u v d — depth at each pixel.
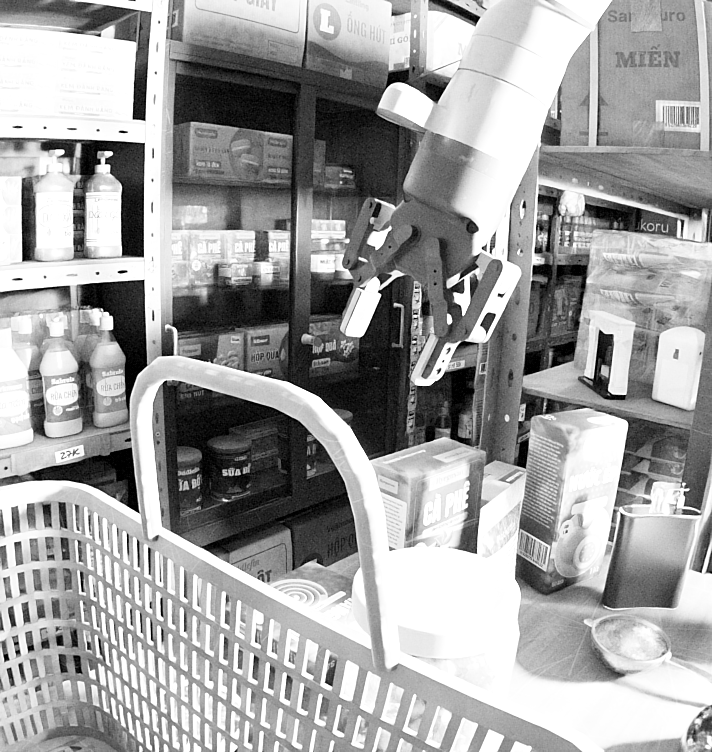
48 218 1.247
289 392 0.260
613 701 0.516
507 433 0.951
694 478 0.767
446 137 0.415
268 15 1.534
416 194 0.433
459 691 0.249
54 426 1.341
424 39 1.916
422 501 0.661
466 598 0.426
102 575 0.426
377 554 0.253
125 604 0.407
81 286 1.659
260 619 0.573
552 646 0.605
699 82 0.753
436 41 2.014
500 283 0.422
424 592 0.433
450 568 0.466
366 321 0.519
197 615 0.355
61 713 0.444
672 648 0.587
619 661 0.530
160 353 1.466
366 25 1.791
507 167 0.417
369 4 1.783
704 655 0.568
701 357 0.807
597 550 0.722
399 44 2.095
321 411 0.253
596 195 1.094
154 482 0.364
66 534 0.438
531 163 0.853
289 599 0.315
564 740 0.218
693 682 0.528
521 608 0.675
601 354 0.953
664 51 0.775
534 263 2.694
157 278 1.421
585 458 0.670
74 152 1.556
